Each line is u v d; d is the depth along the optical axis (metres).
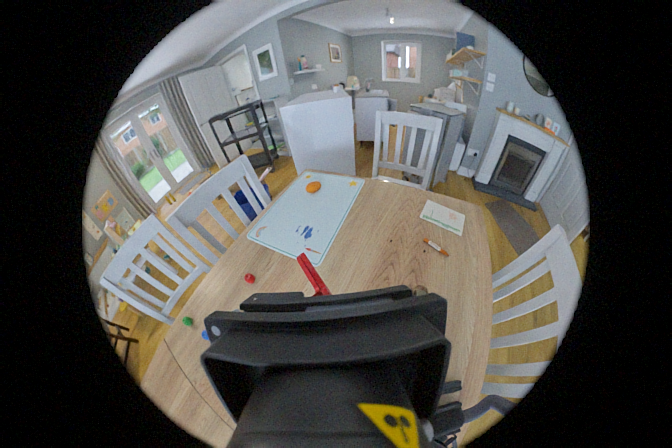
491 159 1.396
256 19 1.151
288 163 2.508
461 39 0.973
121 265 0.332
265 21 1.197
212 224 1.751
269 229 0.528
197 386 0.212
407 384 0.053
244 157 0.600
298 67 1.947
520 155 1.158
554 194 1.022
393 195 0.574
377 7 1.225
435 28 1.675
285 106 0.978
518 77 0.672
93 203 0.980
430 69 2.657
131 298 0.356
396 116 0.842
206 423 0.149
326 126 1.082
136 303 0.376
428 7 0.935
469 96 1.464
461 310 0.293
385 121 0.892
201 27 0.768
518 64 0.569
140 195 1.836
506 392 0.142
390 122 0.885
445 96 2.296
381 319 0.054
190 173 2.977
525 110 0.857
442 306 0.055
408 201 0.546
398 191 0.587
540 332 0.163
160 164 2.243
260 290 0.389
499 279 0.394
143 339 0.777
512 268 0.346
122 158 1.435
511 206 1.370
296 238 0.489
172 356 0.251
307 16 1.454
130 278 0.810
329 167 1.347
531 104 0.761
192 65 1.779
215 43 1.414
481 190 1.593
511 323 0.691
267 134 2.655
